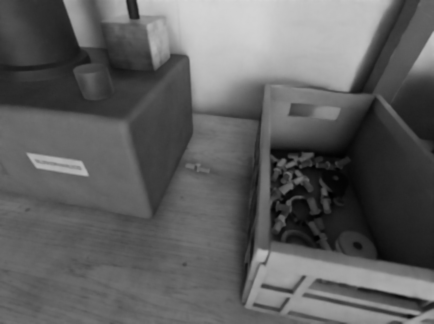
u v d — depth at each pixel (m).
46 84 0.323
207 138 0.572
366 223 0.383
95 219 0.381
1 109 0.275
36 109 0.269
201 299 0.292
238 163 0.501
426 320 0.216
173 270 0.319
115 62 0.374
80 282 0.304
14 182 0.382
